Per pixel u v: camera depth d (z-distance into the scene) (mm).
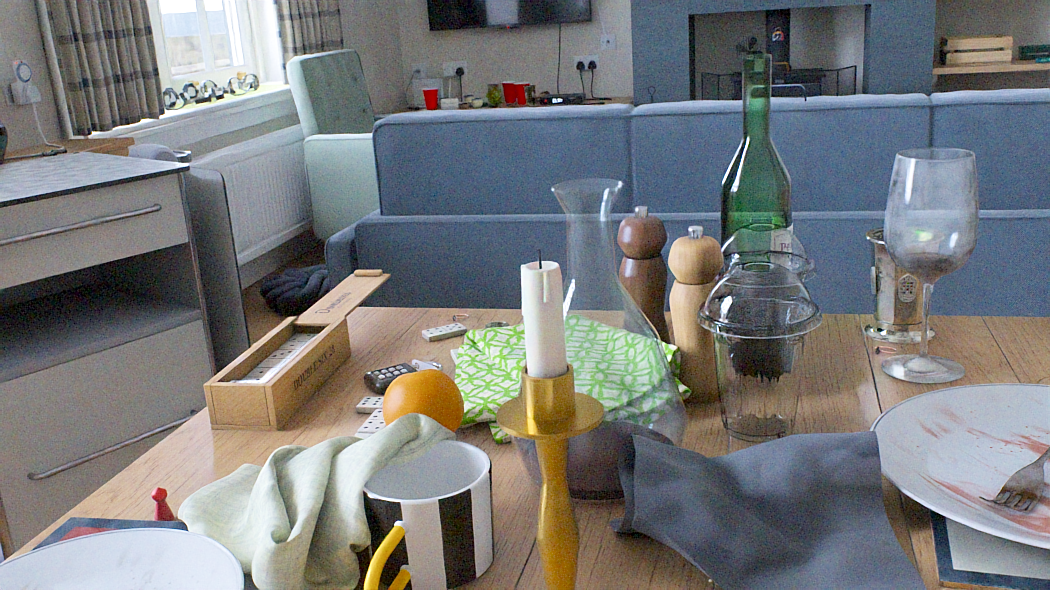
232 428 927
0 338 1756
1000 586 613
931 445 779
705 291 890
